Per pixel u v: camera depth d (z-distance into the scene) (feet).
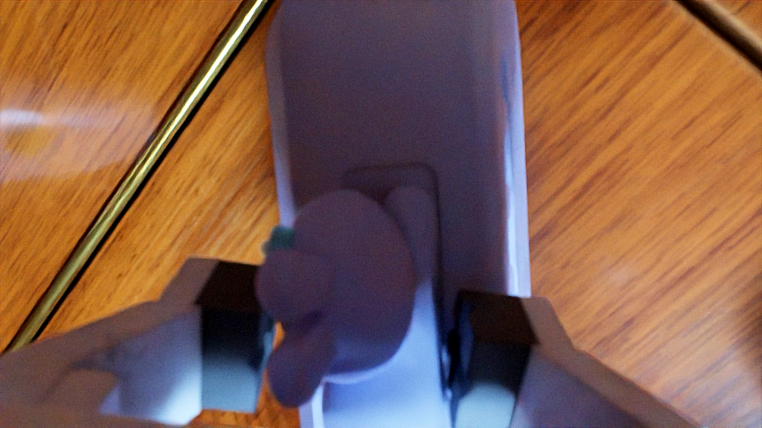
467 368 0.274
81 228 0.745
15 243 0.783
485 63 0.317
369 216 0.271
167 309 0.253
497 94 0.330
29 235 0.773
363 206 0.275
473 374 0.274
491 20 0.319
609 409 0.231
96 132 0.716
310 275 0.234
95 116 0.713
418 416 0.291
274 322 0.321
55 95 0.727
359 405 0.292
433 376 0.302
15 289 0.795
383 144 0.337
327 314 0.253
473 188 0.325
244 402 0.282
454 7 0.317
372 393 0.293
